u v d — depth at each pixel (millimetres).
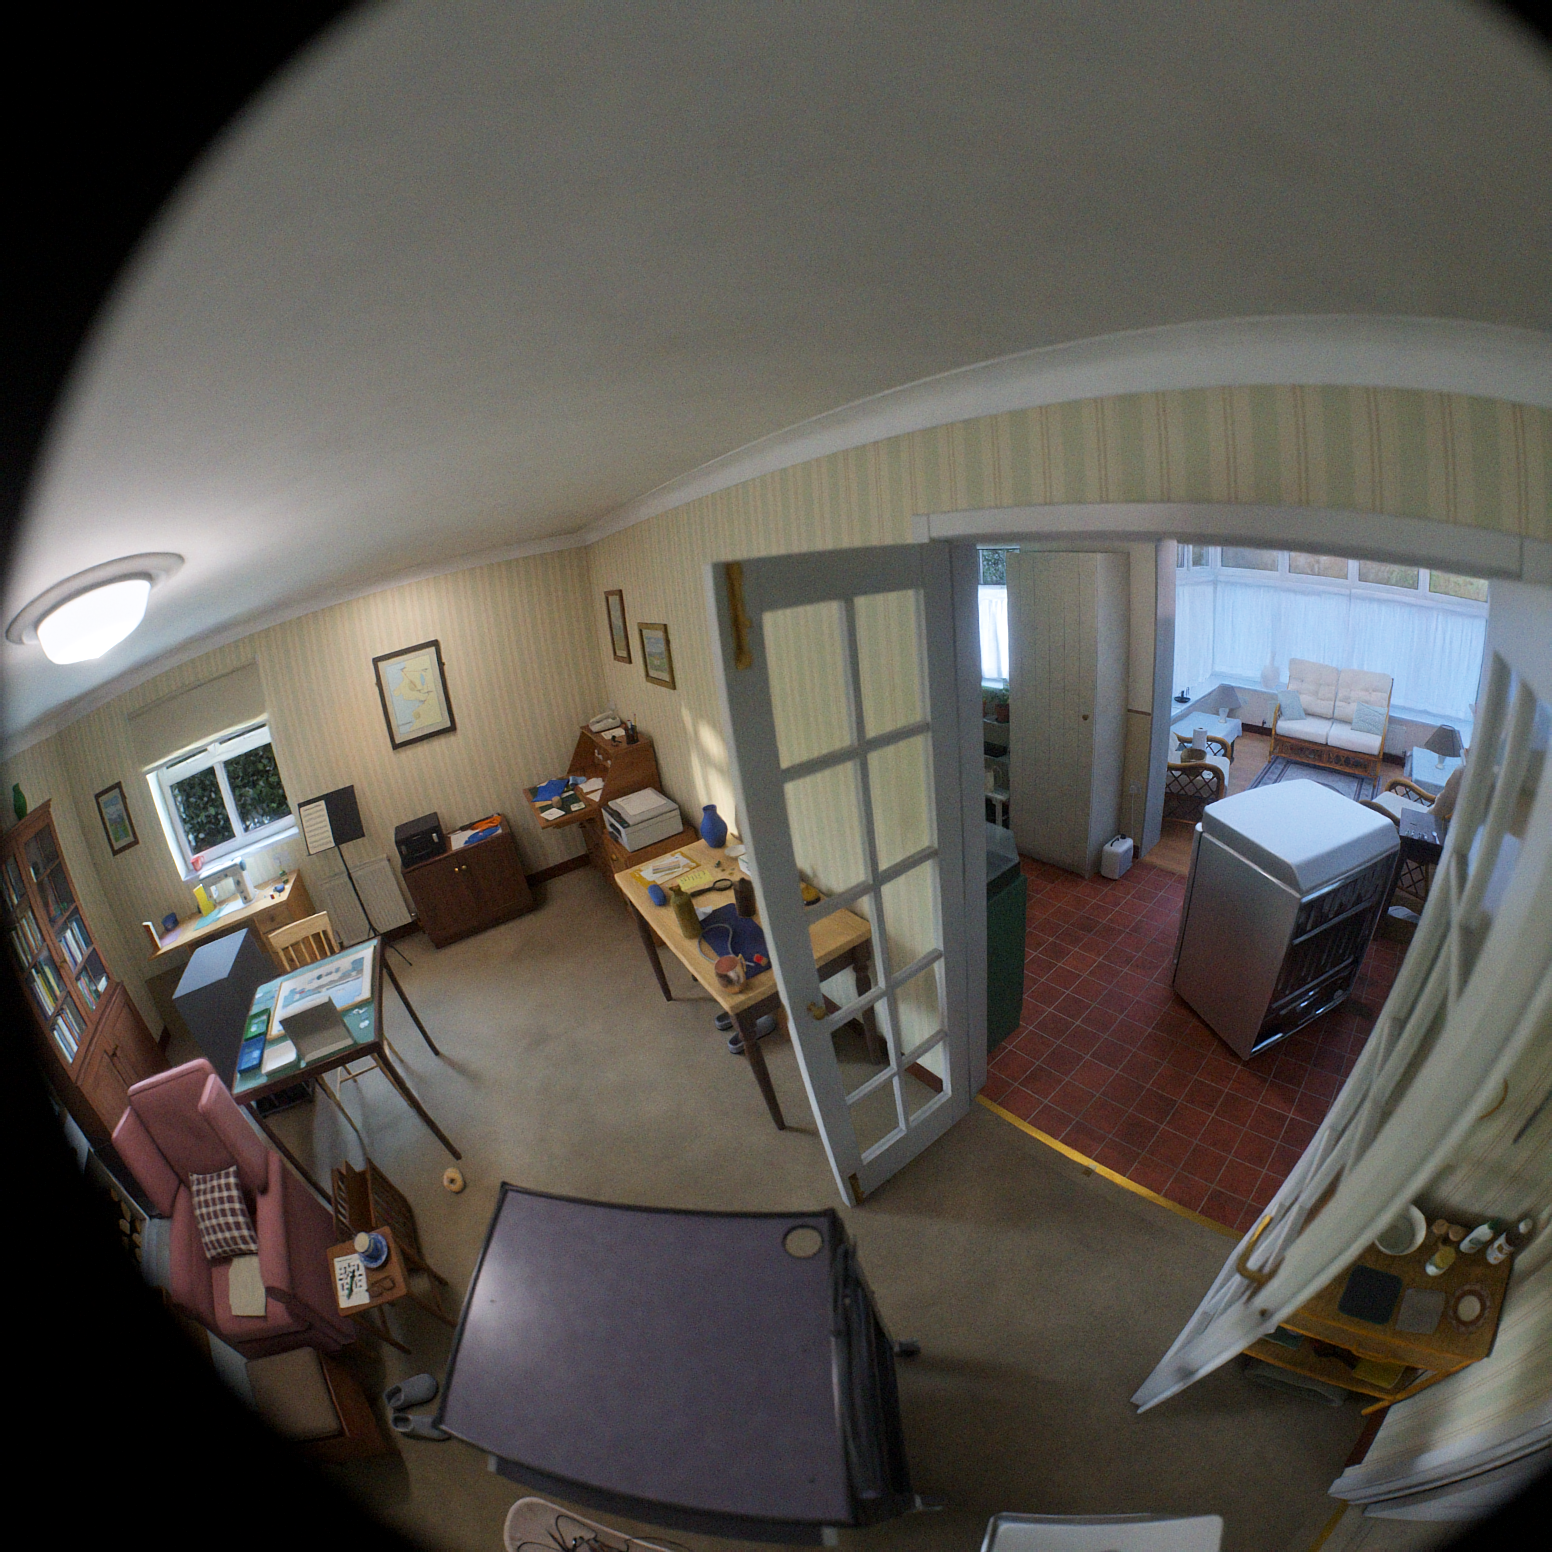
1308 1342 790
